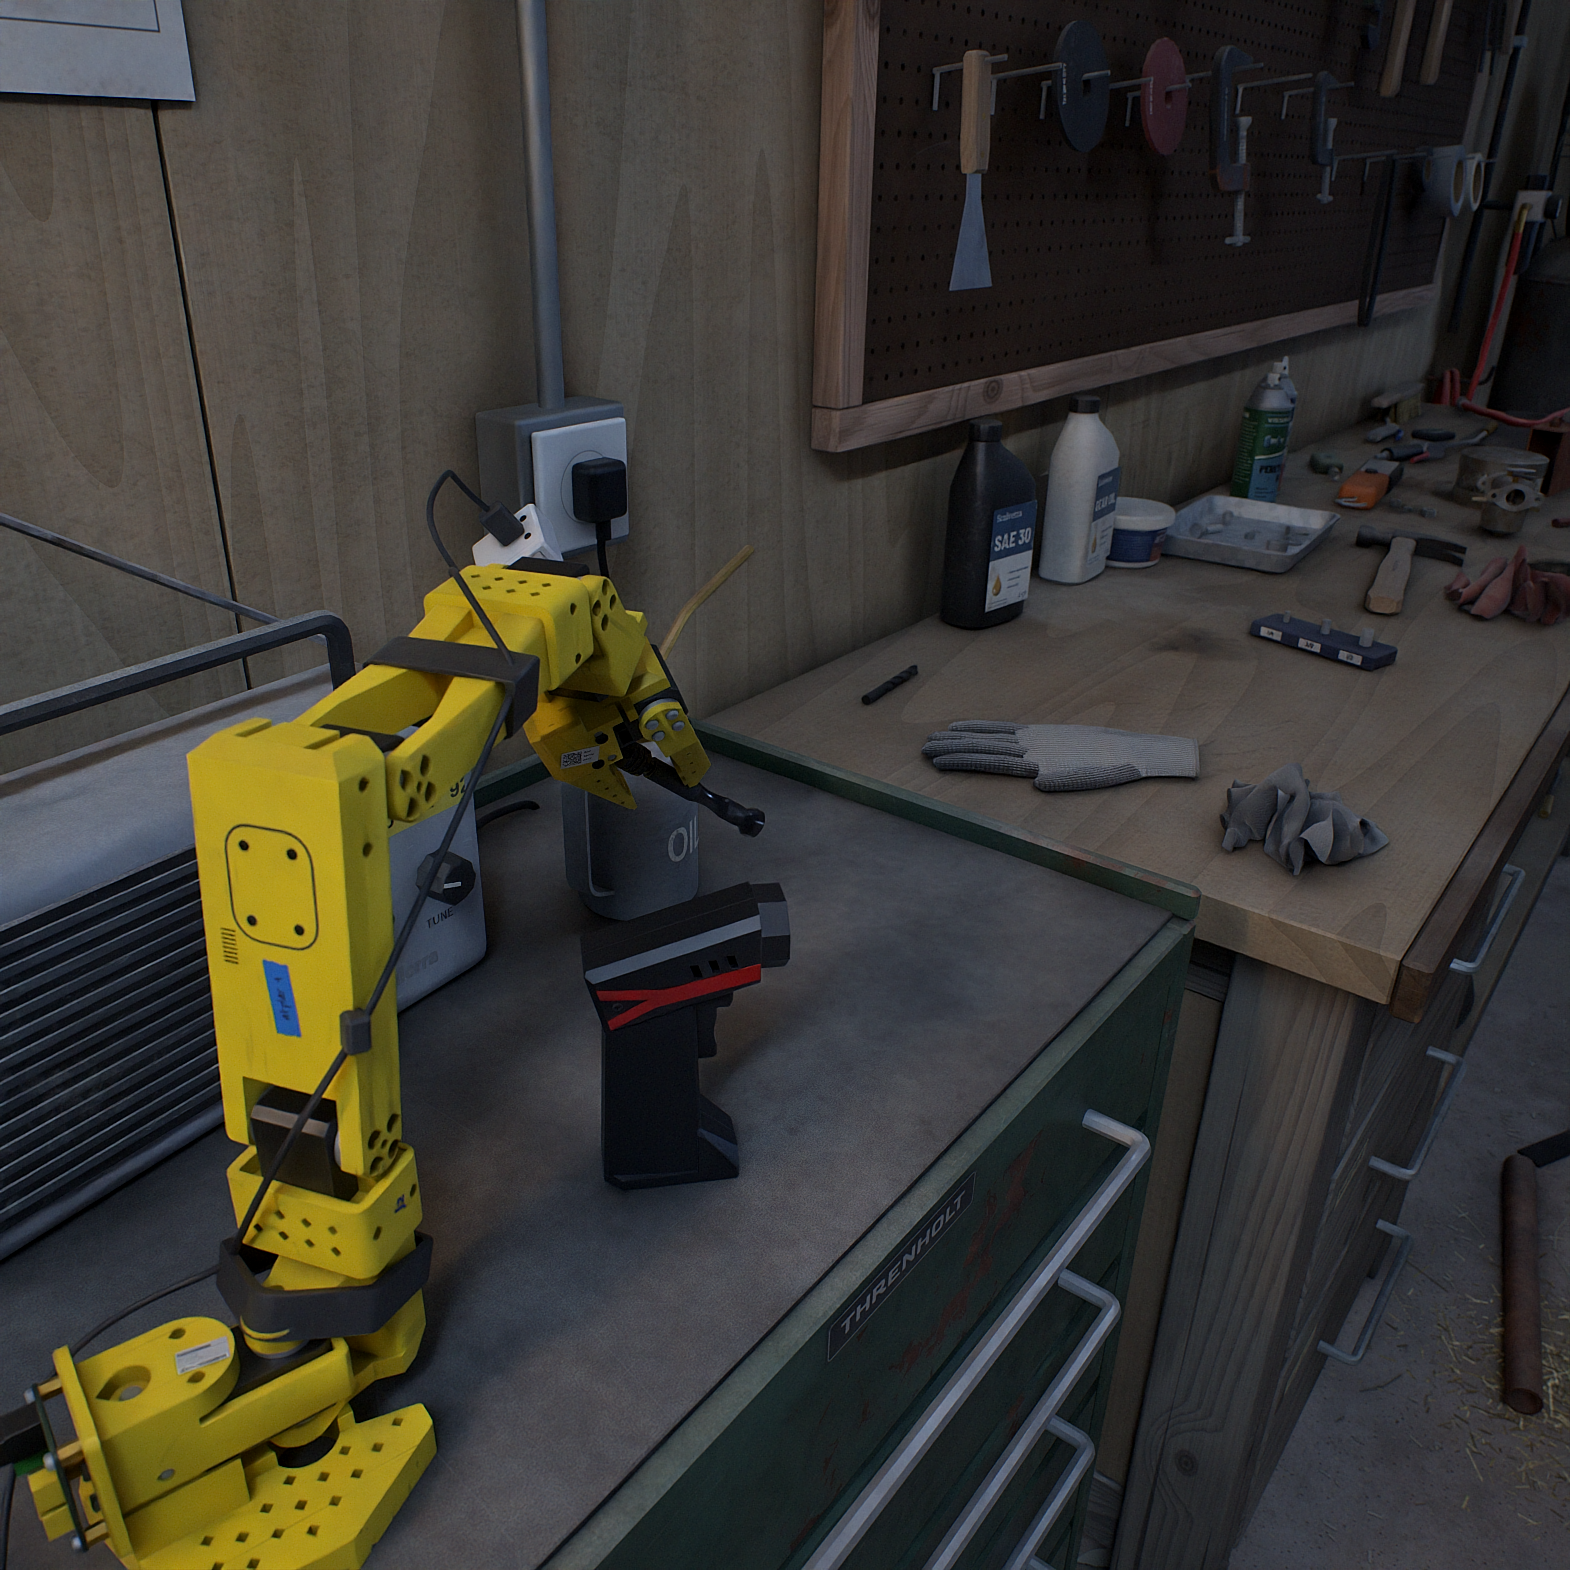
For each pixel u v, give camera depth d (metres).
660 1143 0.571
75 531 0.690
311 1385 0.418
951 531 1.357
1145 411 1.775
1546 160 3.425
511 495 0.879
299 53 0.714
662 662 0.585
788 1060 0.664
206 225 0.700
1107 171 1.442
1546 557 1.716
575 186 0.892
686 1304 0.521
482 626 0.481
